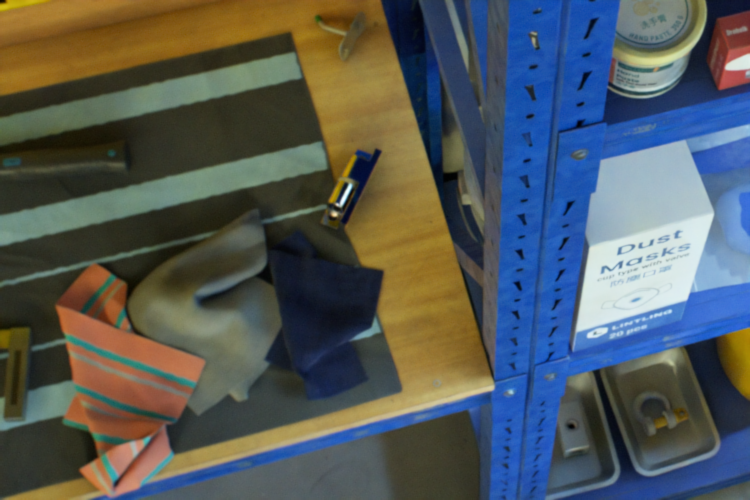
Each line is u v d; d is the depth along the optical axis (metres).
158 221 1.824
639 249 1.600
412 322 1.804
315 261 1.815
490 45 1.231
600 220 1.564
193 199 1.839
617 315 1.748
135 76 1.897
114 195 1.832
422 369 1.782
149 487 1.750
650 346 1.853
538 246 1.495
